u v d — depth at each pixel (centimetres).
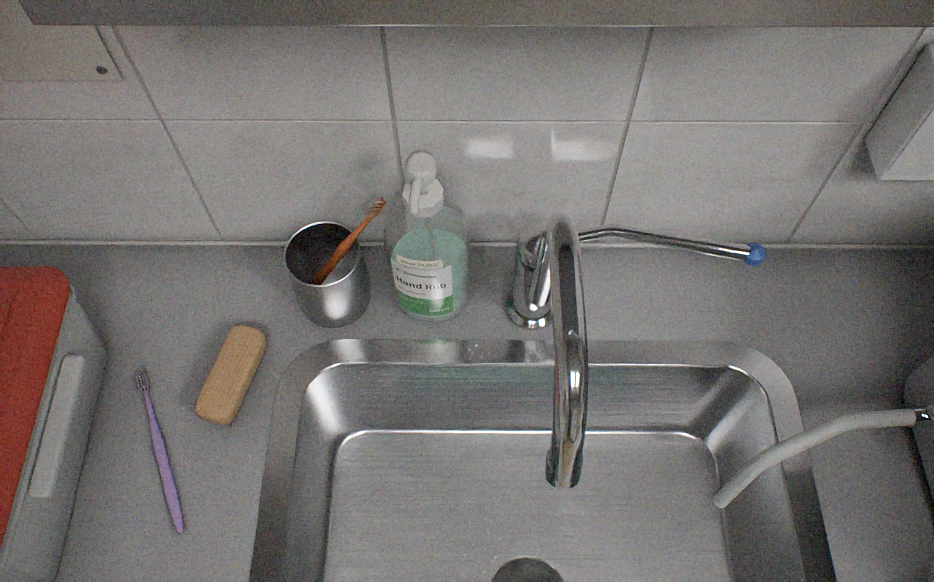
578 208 76.5
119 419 72.3
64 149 69.4
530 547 83.5
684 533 84.2
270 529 66.9
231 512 67.9
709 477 87.2
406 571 82.3
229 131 67.1
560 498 86.2
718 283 79.4
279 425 71.7
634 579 81.8
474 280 79.8
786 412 72.0
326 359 75.1
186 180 73.2
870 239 80.8
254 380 74.3
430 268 67.9
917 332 76.4
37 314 63.9
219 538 66.8
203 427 71.9
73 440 67.7
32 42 58.1
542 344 75.8
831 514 67.5
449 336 76.5
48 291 65.1
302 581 72.9
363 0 33.6
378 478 87.4
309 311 75.0
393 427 90.0
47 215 78.4
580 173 71.7
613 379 77.4
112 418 72.4
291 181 73.2
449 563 82.7
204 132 67.3
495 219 78.3
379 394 81.4
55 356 64.2
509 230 80.0
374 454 88.8
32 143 68.8
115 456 70.5
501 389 79.9
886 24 34.5
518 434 89.9
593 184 73.2
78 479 68.8
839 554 65.8
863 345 75.7
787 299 78.4
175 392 73.7
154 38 58.1
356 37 57.9
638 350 75.4
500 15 34.2
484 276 80.0
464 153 69.4
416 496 86.4
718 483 86.7
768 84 61.7
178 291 79.3
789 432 71.1
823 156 69.3
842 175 71.6
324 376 75.4
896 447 70.5
